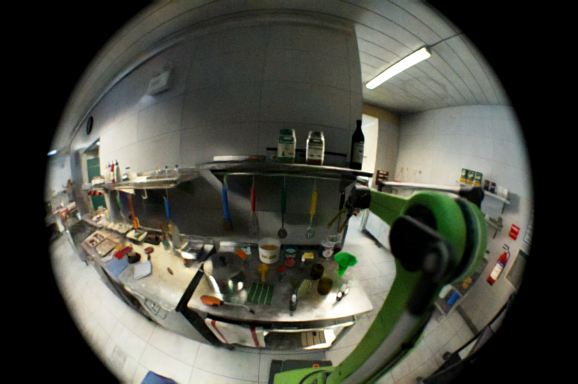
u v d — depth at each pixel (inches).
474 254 2.21
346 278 31.56
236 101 29.23
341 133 33.05
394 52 24.57
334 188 37.88
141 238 34.80
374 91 64.19
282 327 23.77
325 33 21.52
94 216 34.17
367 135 147.57
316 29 20.93
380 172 105.39
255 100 29.52
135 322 23.10
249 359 29.29
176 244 31.55
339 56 24.91
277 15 18.01
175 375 12.66
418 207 4.91
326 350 33.83
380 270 74.86
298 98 29.81
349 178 29.95
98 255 17.44
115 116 22.40
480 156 24.98
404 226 4.67
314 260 37.78
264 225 40.67
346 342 35.99
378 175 104.41
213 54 22.78
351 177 31.41
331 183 37.39
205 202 37.67
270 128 32.22
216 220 39.65
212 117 30.12
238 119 30.94
